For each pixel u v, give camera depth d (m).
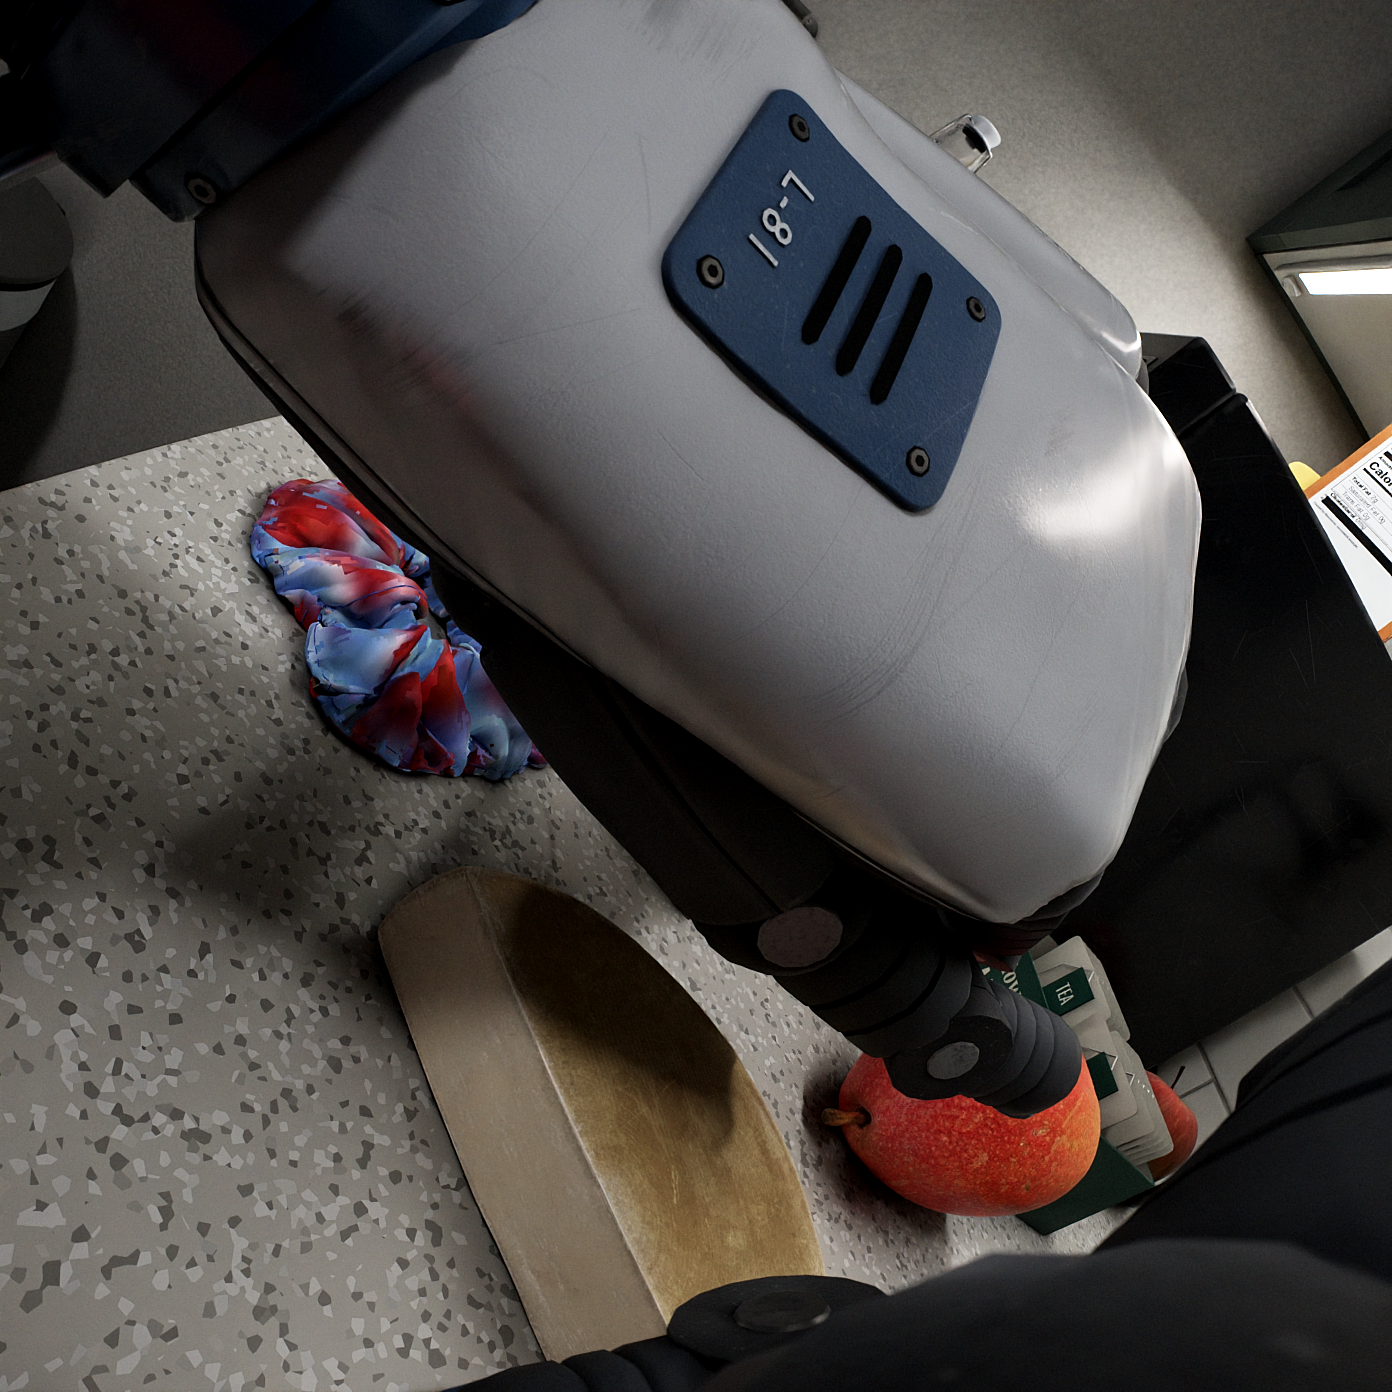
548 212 0.073
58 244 0.799
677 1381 0.061
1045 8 0.720
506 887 0.173
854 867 0.128
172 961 0.136
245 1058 0.136
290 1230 0.122
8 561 0.152
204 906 0.148
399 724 0.212
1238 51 0.708
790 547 0.091
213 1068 0.130
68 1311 0.091
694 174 0.081
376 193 0.070
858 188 0.094
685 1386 0.060
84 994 0.120
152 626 0.176
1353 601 0.371
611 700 0.103
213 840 0.158
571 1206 0.142
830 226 0.091
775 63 0.088
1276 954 0.447
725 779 0.107
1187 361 0.345
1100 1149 0.300
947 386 0.098
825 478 0.092
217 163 0.070
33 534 0.161
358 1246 0.129
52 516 0.168
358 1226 0.131
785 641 0.093
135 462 0.199
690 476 0.085
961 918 0.156
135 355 0.953
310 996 0.155
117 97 0.061
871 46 0.756
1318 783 0.407
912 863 0.113
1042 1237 0.329
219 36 0.057
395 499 0.092
